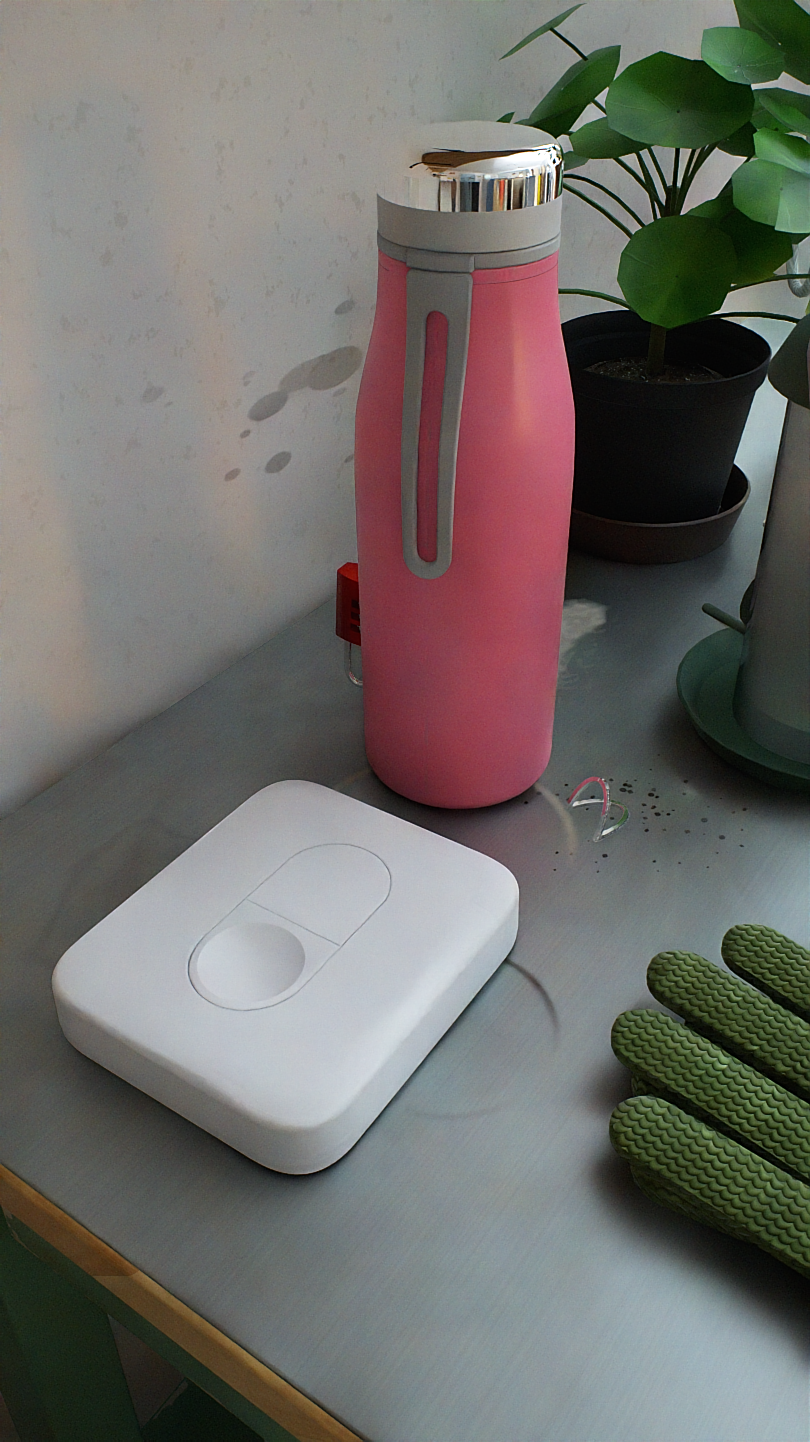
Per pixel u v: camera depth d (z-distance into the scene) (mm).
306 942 363
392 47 515
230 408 508
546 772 467
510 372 355
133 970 354
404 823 408
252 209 479
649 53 695
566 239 689
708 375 601
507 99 596
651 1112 322
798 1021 344
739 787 458
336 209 520
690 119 469
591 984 381
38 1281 474
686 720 493
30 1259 465
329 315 540
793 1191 302
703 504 594
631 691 511
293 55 470
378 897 378
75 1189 325
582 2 621
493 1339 291
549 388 365
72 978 353
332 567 608
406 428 361
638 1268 305
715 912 406
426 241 338
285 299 513
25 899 414
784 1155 312
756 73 467
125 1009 343
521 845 433
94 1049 351
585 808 450
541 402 364
